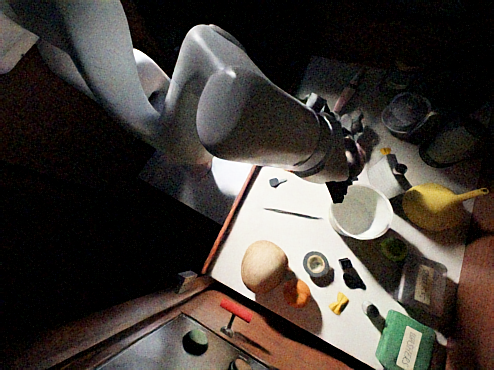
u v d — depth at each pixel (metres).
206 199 0.748
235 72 0.139
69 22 0.180
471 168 0.519
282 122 0.153
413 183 0.529
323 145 0.213
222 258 0.543
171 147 0.211
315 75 0.685
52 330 0.196
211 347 0.236
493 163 0.482
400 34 0.576
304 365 0.372
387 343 0.410
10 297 0.902
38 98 0.695
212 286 0.560
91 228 1.141
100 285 1.360
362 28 0.603
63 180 0.921
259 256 0.429
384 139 0.578
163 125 0.208
